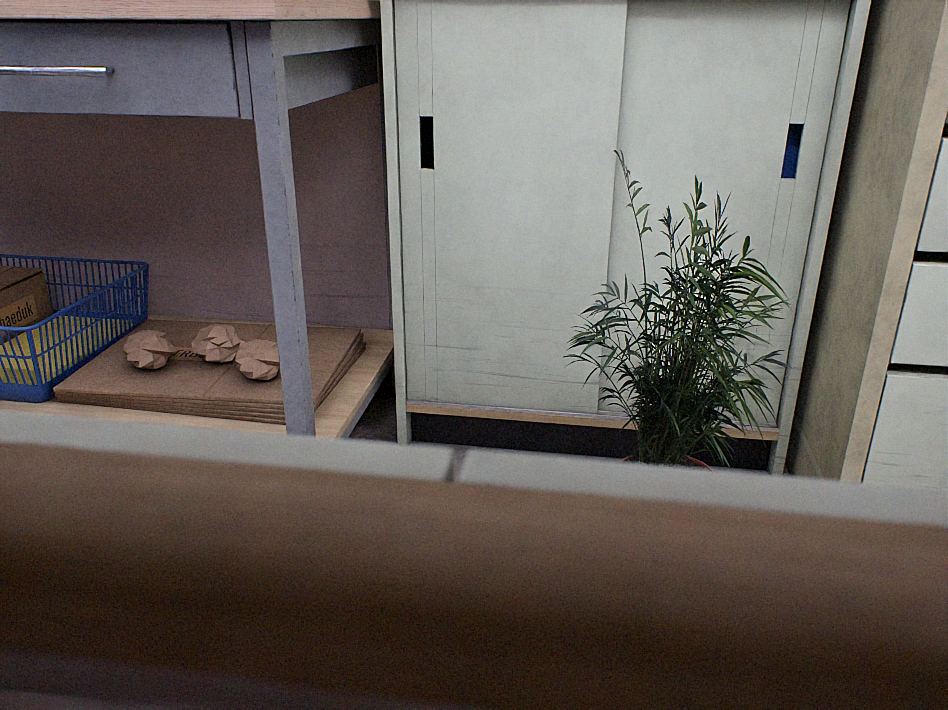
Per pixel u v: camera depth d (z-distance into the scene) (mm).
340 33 1241
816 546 175
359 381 1534
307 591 161
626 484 201
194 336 1638
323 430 1354
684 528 181
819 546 175
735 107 1290
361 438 1666
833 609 157
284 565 169
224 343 1480
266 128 1022
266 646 147
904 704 135
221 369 1487
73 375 1460
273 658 144
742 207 1351
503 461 211
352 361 1594
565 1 1252
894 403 1176
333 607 157
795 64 1252
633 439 1574
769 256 1376
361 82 1470
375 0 1331
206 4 943
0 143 1820
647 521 184
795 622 153
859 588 163
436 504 190
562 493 194
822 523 183
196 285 1886
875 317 1131
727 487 200
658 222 1383
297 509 188
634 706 135
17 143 1813
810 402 1426
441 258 1454
